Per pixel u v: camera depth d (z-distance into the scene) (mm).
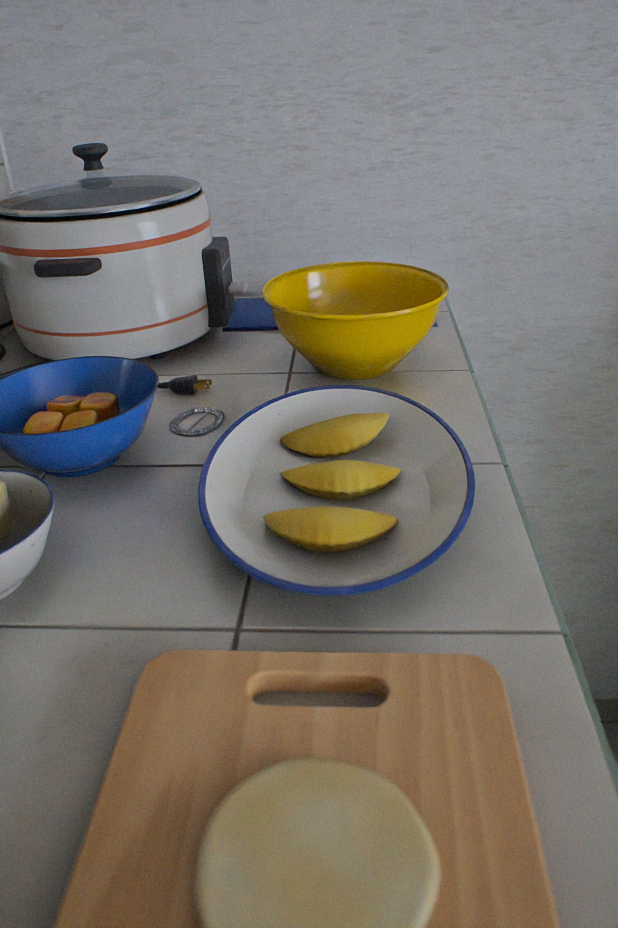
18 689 397
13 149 970
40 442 538
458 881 279
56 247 715
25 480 501
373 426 593
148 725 353
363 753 333
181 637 428
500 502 539
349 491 520
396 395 640
